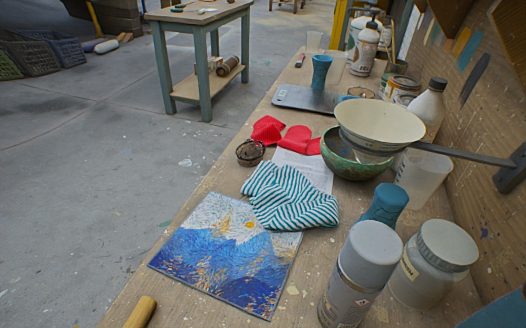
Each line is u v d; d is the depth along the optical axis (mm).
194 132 2462
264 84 3428
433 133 636
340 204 619
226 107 2880
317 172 701
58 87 2996
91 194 1790
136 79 3288
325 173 701
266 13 7146
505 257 429
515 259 413
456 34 823
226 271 470
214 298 435
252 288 450
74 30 4785
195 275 460
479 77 627
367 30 1170
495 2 360
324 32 5880
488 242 469
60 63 3377
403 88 858
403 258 424
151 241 1550
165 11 2196
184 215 563
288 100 982
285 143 763
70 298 1267
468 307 449
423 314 434
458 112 697
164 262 474
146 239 1558
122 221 1642
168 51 4184
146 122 2536
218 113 2767
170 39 4710
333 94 1049
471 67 678
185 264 474
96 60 3738
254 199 578
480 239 491
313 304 439
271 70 3829
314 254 512
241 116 2755
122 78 3292
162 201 1793
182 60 3900
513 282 411
